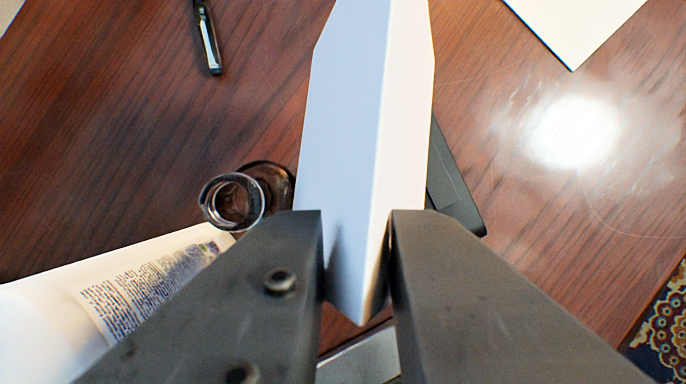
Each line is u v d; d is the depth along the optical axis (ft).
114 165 1.080
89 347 0.441
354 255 0.265
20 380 0.394
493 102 1.069
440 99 1.070
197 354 0.183
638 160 1.072
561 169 1.074
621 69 1.064
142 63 1.071
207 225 1.026
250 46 1.068
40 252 1.089
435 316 0.202
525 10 1.053
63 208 1.085
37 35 1.071
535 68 1.066
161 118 1.076
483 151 1.073
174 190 1.082
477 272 0.236
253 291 0.224
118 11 1.067
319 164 0.472
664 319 3.540
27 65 1.073
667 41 1.061
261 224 0.297
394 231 0.295
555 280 1.083
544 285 1.084
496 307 0.207
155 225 1.085
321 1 1.063
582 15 1.053
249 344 0.188
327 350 1.093
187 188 1.081
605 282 1.083
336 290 0.298
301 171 0.616
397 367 1.040
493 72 1.067
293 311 0.208
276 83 1.071
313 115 0.587
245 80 1.071
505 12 1.062
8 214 1.086
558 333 0.190
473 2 1.061
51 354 0.409
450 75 1.068
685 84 1.065
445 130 1.072
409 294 0.218
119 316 0.513
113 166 1.081
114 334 0.488
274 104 1.073
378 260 0.276
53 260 1.090
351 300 0.256
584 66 1.065
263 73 1.070
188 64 1.071
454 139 1.073
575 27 1.054
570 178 1.074
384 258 0.304
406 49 0.357
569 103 1.068
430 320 0.199
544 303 0.210
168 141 1.078
